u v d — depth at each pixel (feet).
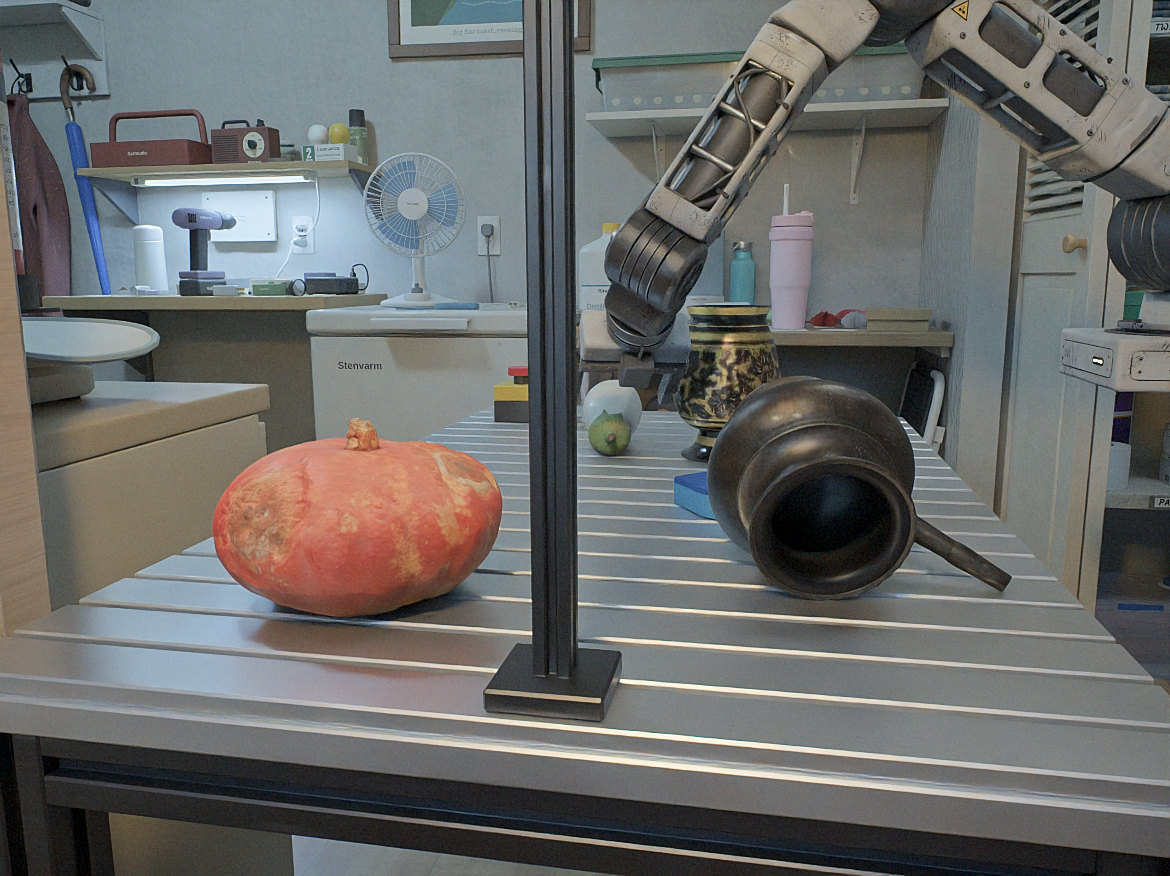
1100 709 1.456
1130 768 1.281
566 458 1.425
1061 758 1.309
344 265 9.222
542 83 1.350
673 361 3.092
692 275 2.718
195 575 2.138
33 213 9.337
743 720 1.426
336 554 1.715
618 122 7.705
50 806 1.676
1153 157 2.696
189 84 9.213
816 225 8.289
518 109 8.626
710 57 7.358
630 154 8.499
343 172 8.672
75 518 2.603
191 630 1.803
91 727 1.572
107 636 1.775
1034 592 1.994
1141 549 8.224
